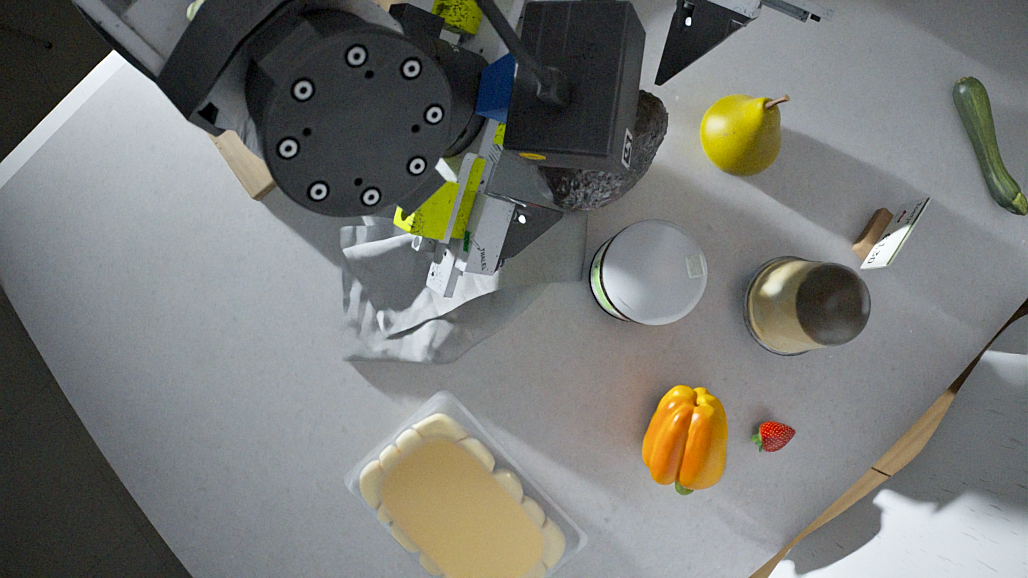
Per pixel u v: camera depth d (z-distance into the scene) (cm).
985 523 43.0
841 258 60.5
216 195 61.0
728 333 60.1
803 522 59.0
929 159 61.0
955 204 60.8
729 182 60.9
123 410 59.8
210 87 17.2
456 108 27.9
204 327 60.3
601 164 24.3
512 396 59.9
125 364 60.1
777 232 60.6
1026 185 60.9
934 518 48.0
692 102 61.4
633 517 59.2
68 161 61.3
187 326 60.3
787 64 61.6
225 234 60.8
